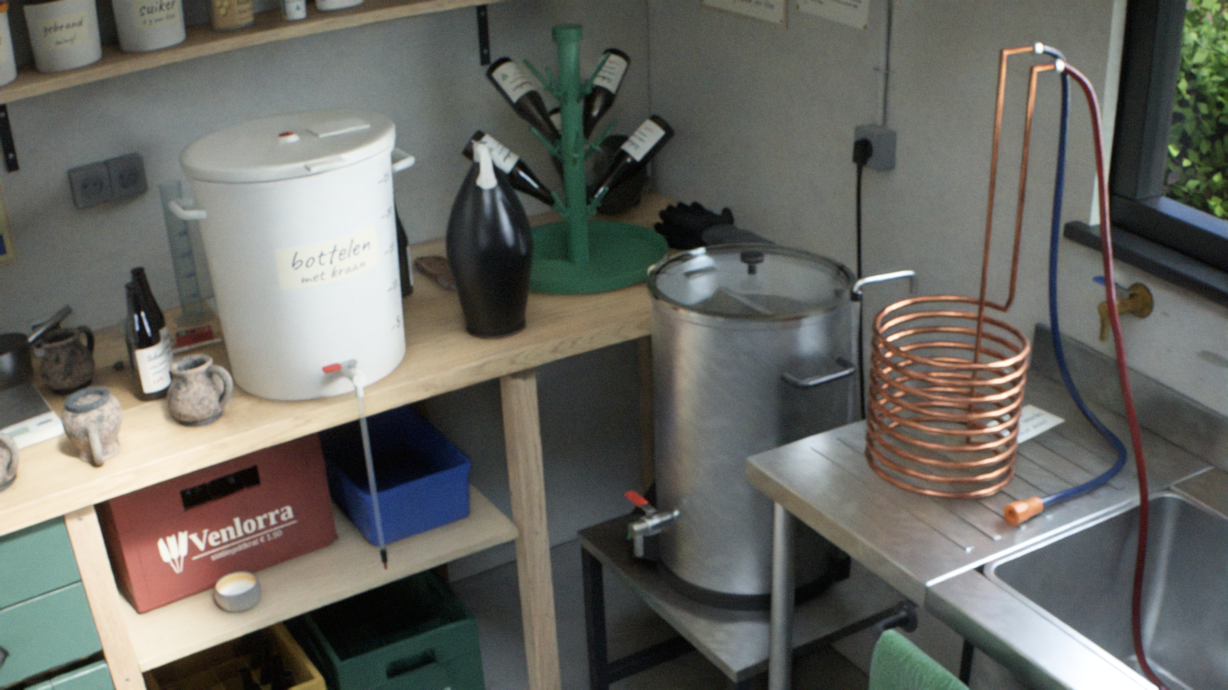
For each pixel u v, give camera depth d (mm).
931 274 2386
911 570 1754
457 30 2616
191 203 2104
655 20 2810
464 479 2593
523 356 2365
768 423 2172
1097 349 2114
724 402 2156
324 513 2533
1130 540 1921
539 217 2924
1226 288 1833
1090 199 2006
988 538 1814
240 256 2070
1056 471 1953
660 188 3044
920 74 2212
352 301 2157
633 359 3302
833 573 2398
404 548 2569
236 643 2934
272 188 1989
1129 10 1842
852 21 2298
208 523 2397
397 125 2659
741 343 2089
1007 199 2157
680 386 2185
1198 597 1941
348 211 2068
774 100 2575
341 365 2170
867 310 2579
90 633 2192
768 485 1968
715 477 2245
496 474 3255
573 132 2505
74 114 2286
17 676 2151
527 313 2489
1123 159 1967
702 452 2228
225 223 2041
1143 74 1870
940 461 1843
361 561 2537
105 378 2338
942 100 2193
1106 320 1967
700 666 3066
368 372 2249
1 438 1967
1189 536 1916
